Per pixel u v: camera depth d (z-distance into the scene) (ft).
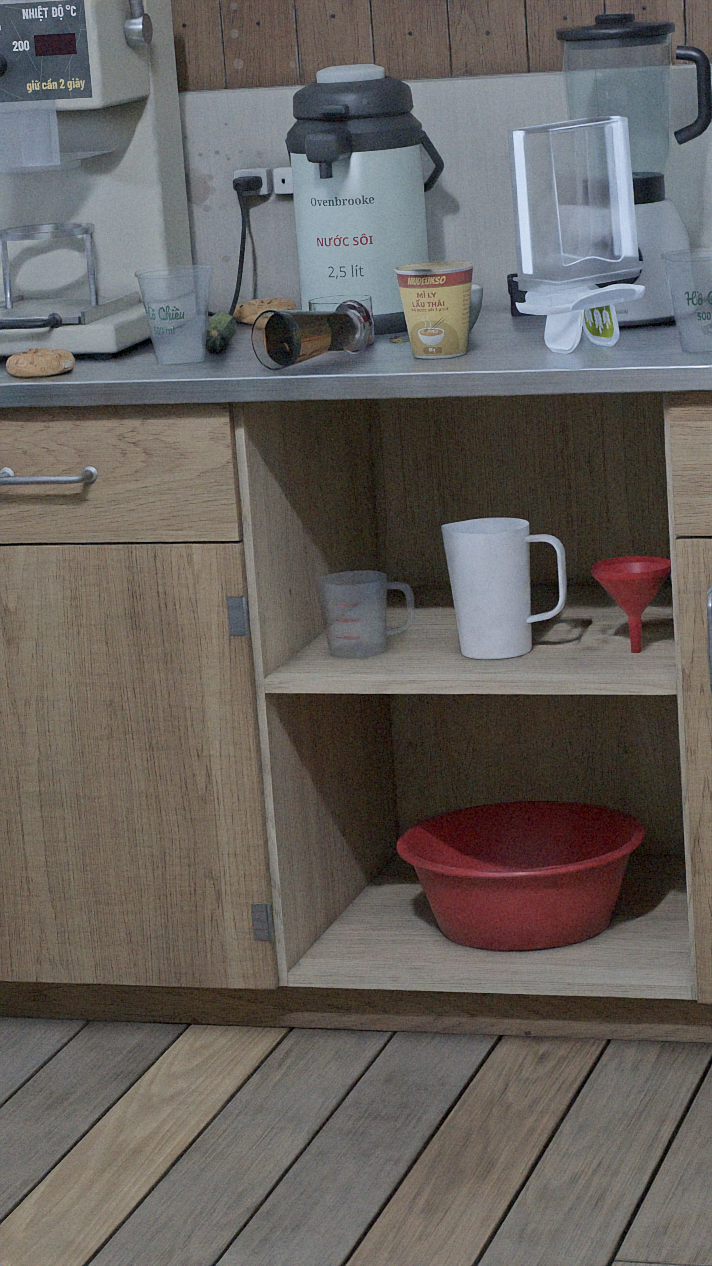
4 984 14.209
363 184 13.707
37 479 13.202
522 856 14.441
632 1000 13.367
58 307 14.008
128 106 14.101
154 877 13.639
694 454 12.523
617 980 13.257
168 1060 13.570
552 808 14.431
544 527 14.722
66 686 13.544
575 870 13.479
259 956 13.585
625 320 13.448
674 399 12.494
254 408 13.240
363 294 13.813
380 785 14.994
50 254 14.373
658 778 14.853
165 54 14.217
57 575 13.433
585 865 13.499
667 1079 12.946
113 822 13.633
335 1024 13.788
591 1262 11.271
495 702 14.994
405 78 14.766
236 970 13.632
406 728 15.154
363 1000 13.723
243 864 13.504
